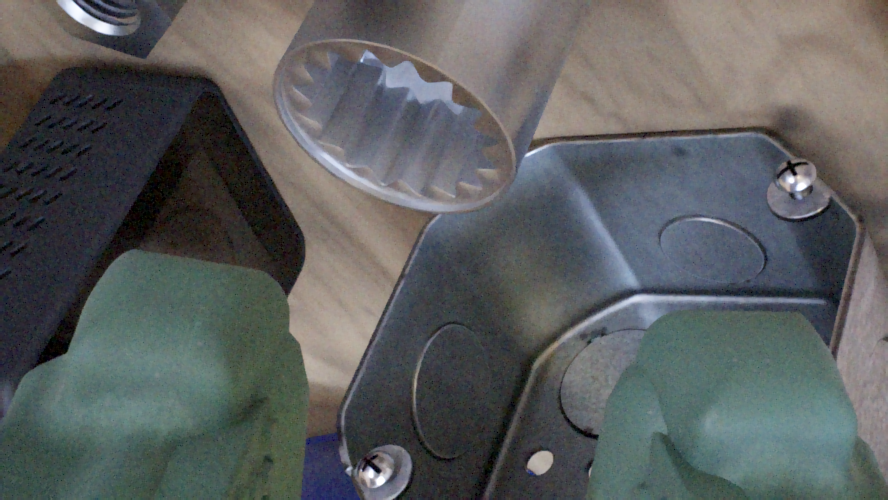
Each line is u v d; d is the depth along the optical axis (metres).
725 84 0.230
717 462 0.098
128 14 0.259
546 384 0.289
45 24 0.294
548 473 0.274
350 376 0.396
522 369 0.292
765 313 0.106
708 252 0.269
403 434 0.254
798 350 0.102
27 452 0.093
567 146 0.258
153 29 0.251
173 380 0.095
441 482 0.265
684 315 0.105
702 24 0.220
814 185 0.221
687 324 0.104
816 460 0.100
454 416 0.268
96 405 0.096
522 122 0.187
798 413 0.098
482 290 0.277
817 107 0.226
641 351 0.107
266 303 0.101
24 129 0.286
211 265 0.102
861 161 0.234
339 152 0.205
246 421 0.097
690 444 0.099
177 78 0.285
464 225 0.266
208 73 0.286
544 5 0.192
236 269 0.102
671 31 0.224
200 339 0.095
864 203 0.243
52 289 0.253
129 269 0.101
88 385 0.096
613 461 0.107
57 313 0.250
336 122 0.207
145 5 0.245
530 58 0.188
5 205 0.272
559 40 0.197
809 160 0.238
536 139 0.263
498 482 0.278
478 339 0.276
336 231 0.325
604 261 0.285
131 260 0.102
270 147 0.303
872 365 0.215
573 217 0.274
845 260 0.238
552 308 0.290
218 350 0.095
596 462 0.110
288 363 0.103
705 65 0.228
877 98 0.219
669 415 0.102
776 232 0.257
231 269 0.102
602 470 0.109
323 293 0.356
